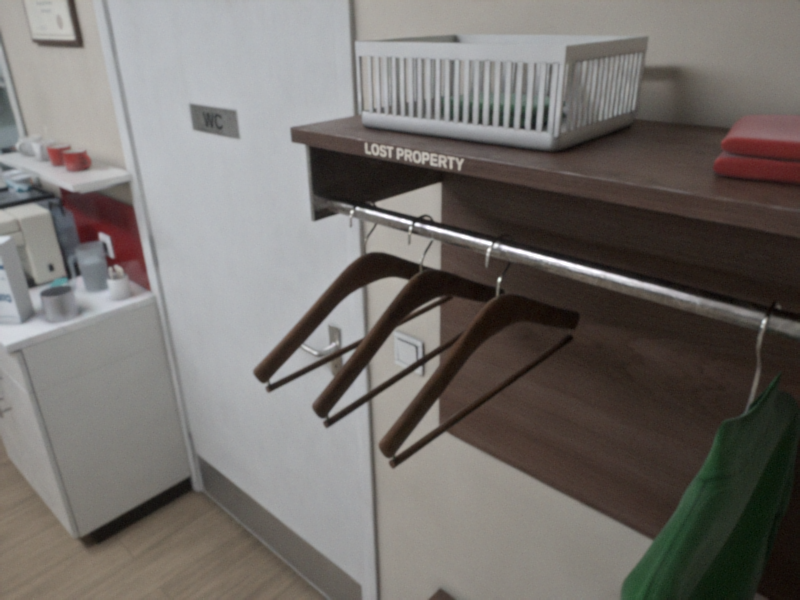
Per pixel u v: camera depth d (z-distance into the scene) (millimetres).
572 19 900
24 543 2348
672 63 828
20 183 2510
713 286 871
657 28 827
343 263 1450
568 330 1061
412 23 1094
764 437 663
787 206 494
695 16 792
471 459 1360
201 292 1997
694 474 986
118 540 2352
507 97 698
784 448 779
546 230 1026
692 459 979
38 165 2168
